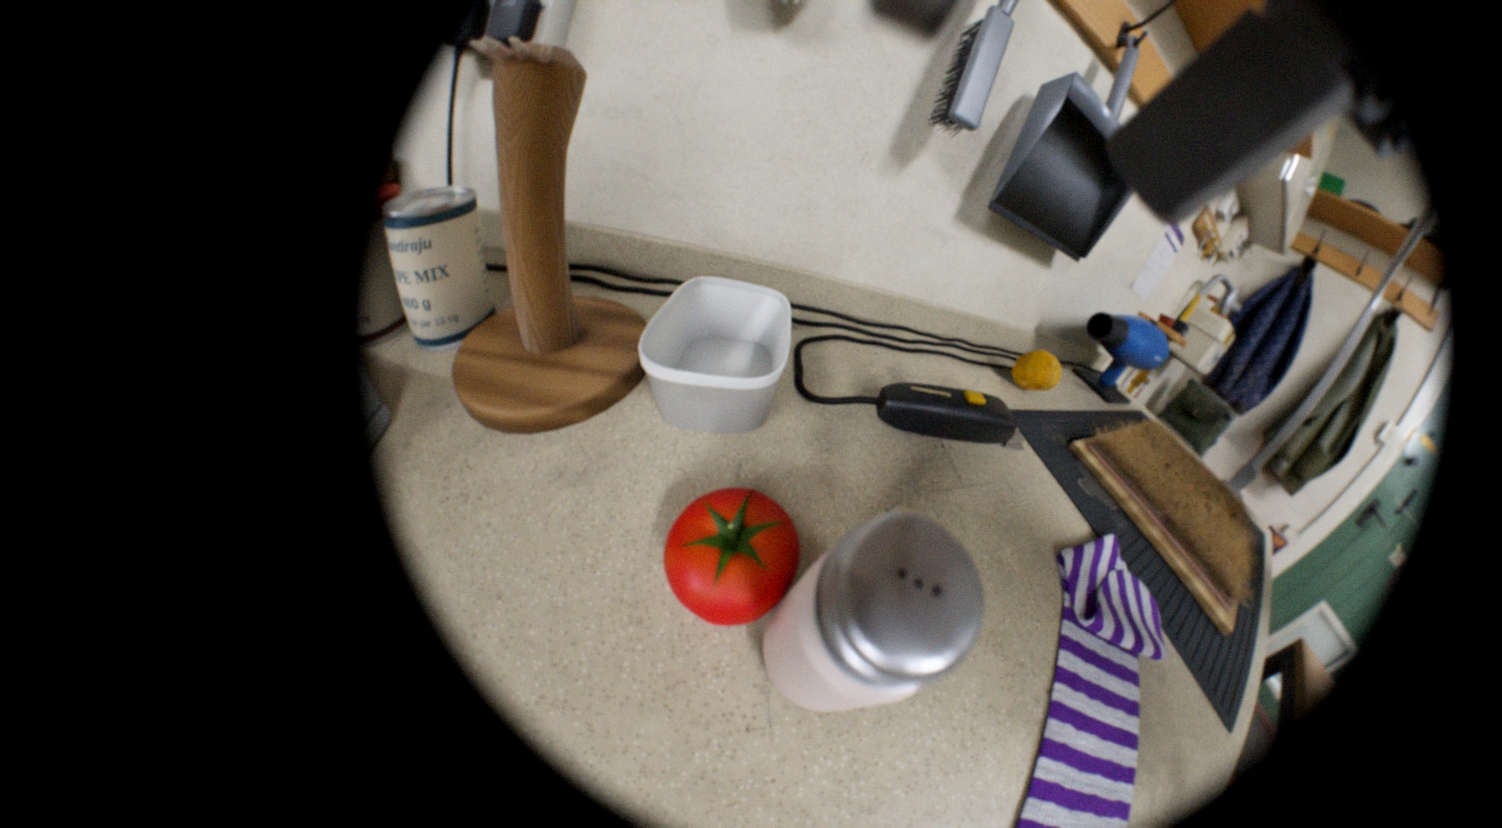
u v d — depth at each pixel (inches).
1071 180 14.67
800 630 2.08
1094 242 16.62
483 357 3.78
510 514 2.72
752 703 2.68
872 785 2.06
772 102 9.68
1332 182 19.01
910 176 13.32
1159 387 46.31
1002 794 2.04
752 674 3.06
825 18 8.32
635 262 10.58
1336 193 18.77
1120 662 4.46
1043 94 11.27
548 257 4.34
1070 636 5.01
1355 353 19.24
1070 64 11.74
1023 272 19.15
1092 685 3.94
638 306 9.28
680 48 7.22
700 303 8.92
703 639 3.19
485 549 1.98
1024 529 7.83
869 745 2.63
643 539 4.00
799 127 10.60
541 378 4.53
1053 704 3.58
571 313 5.48
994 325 20.24
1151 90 12.83
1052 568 6.84
